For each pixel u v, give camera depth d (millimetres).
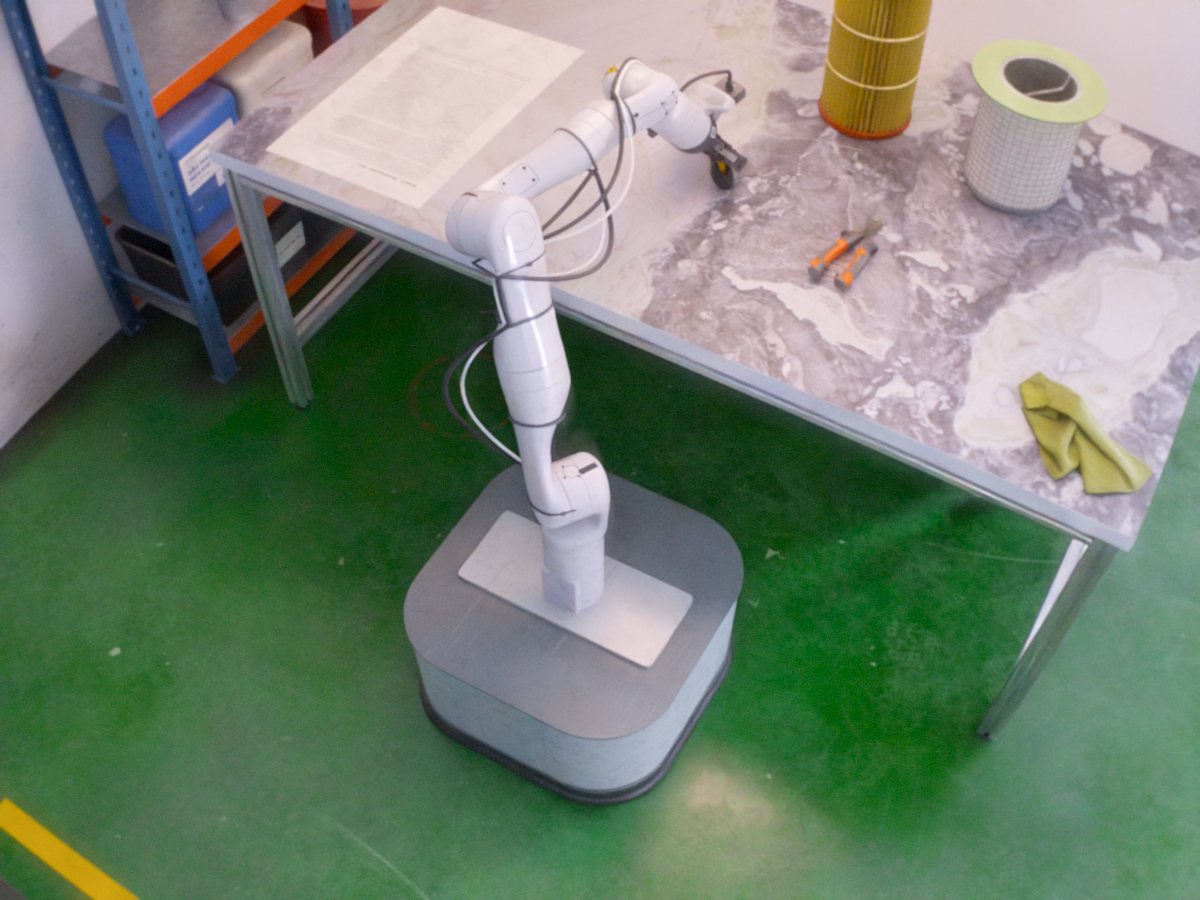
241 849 2136
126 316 2852
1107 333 1836
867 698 2299
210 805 2184
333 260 2972
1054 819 2143
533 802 2192
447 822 2170
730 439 2650
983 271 1911
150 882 2093
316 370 2773
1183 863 2074
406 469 2614
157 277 2703
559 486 1814
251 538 2519
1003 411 1749
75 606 2426
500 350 1705
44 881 2085
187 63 2202
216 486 2594
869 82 1999
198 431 2679
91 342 2790
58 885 2082
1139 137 2117
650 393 2723
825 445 2638
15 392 2630
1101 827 2128
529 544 2143
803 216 1981
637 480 2592
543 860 2128
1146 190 2031
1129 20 1971
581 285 1895
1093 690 2292
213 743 2256
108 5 1933
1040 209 1972
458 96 2169
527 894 2092
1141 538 2490
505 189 1679
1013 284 1895
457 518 2543
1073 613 1828
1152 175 2055
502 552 2134
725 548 2145
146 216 2502
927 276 1904
